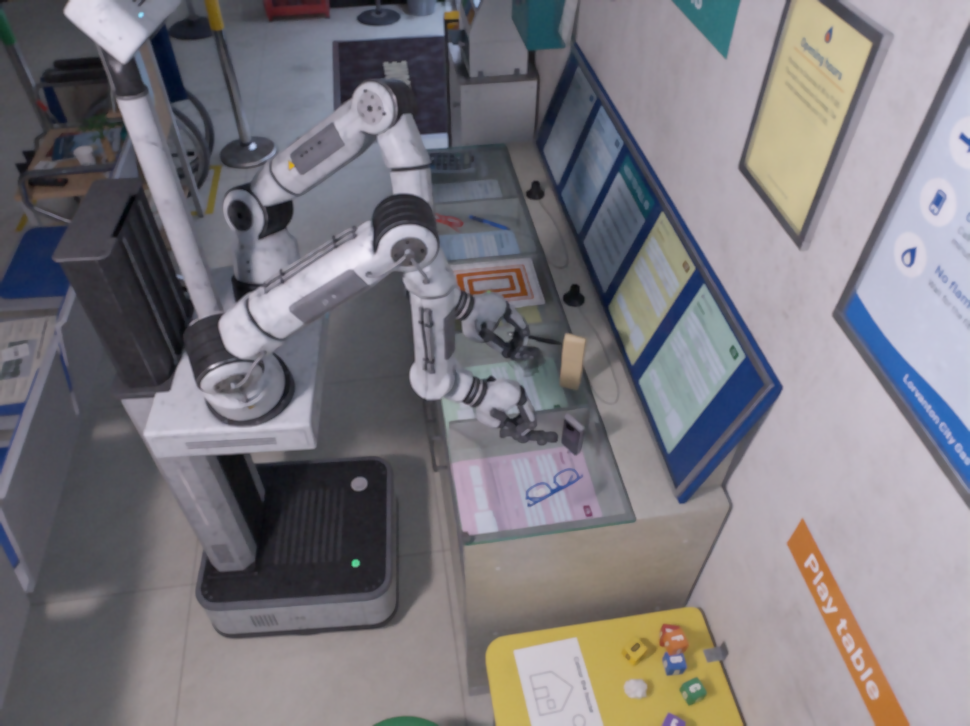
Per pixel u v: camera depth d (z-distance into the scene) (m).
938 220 0.826
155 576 2.266
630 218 1.770
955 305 0.814
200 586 1.968
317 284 1.141
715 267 1.437
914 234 0.867
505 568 1.498
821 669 1.198
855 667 1.094
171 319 1.485
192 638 2.129
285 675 2.057
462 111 2.772
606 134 1.941
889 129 0.897
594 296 1.886
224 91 4.579
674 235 1.579
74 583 2.246
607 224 1.880
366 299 3.188
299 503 2.153
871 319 0.966
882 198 0.926
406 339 3.015
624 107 1.857
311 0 5.329
